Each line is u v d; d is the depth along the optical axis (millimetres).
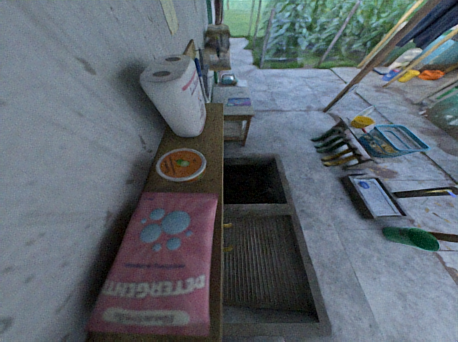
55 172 156
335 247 1415
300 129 2481
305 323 545
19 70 130
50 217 151
